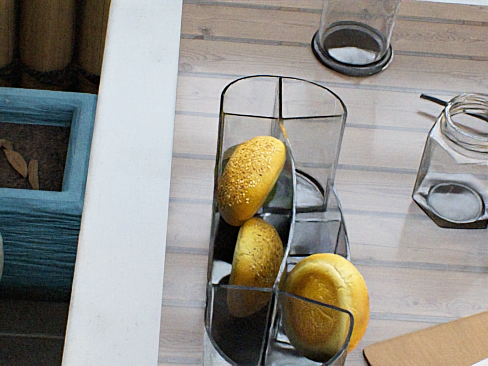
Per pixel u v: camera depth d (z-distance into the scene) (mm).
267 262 945
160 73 1196
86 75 2152
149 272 1023
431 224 1086
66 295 1921
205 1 1276
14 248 1847
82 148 1872
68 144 1893
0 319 1901
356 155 1138
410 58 1242
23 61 2150
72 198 1800
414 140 1159
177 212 1069
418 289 1033
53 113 1949
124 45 1220
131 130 1137
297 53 1232
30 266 1875
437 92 1210
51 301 1934
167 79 1191
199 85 1185
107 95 1168
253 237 946
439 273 1048
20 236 1829
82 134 1893
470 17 1298
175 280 1016
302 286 918
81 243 1041
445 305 1024
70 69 2159
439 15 1295
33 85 2172
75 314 987
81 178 1829
